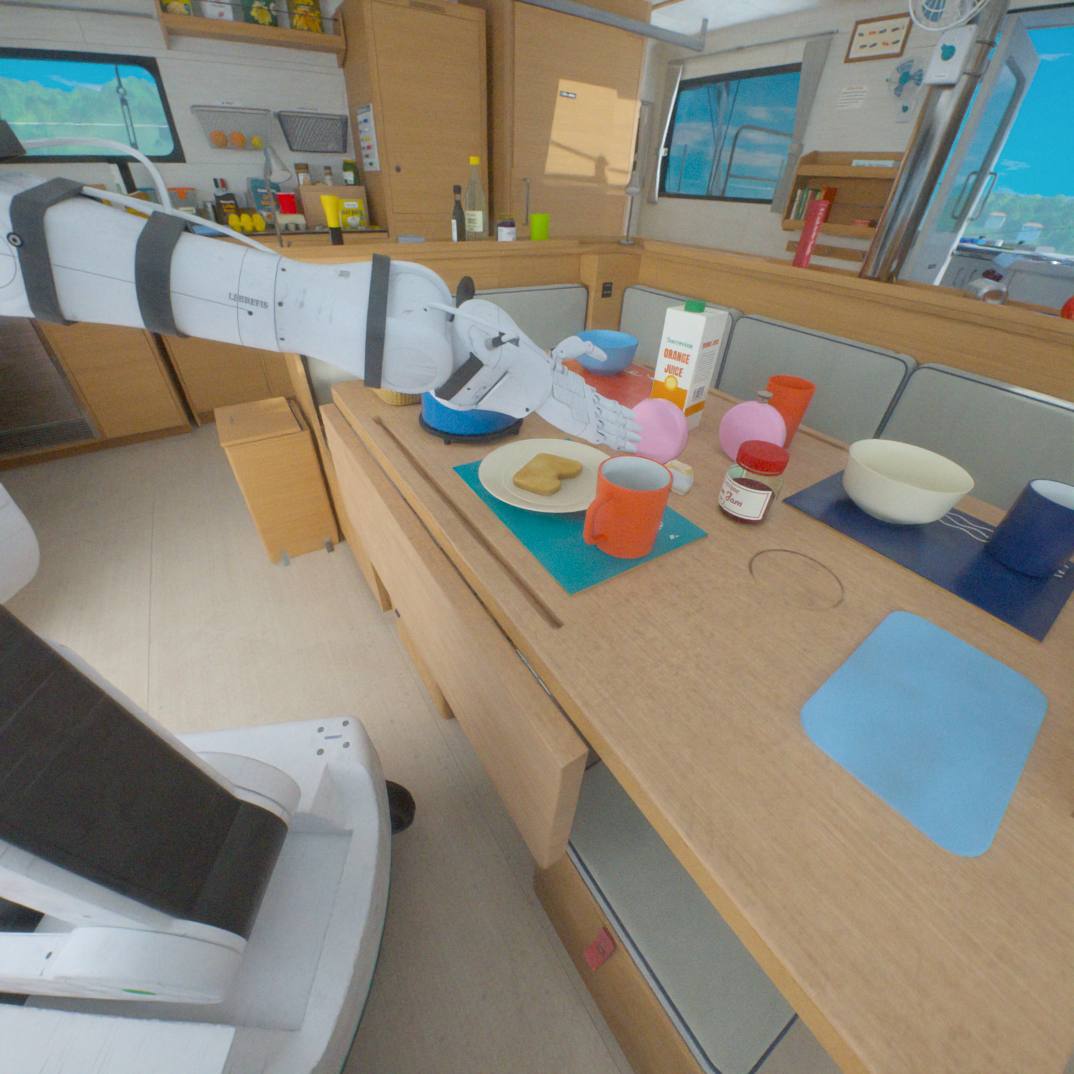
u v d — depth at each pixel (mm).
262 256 363
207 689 1200
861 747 346
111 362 2027
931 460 611
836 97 2394
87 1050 437
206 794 438
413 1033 714
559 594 473
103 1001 519
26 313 321
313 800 652
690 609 463
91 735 340
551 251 1692
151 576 1529
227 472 2086
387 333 382
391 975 771
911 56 1997
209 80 2074
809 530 581
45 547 1623
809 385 731
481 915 846
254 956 566
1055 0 1660
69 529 1712
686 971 491
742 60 2714
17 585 313
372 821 682
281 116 2284
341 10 2109
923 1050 217
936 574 513
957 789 321
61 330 1876
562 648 418
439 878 891
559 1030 724
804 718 365
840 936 255
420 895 867
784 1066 693
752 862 286
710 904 540
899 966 244
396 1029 717
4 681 290
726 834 299
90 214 312
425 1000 747
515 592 473
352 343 388
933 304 1095
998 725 363
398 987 759
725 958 500
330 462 1362
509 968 786
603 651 417
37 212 288
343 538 1736
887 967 244
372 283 387
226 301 353
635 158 3441
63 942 396
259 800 495
